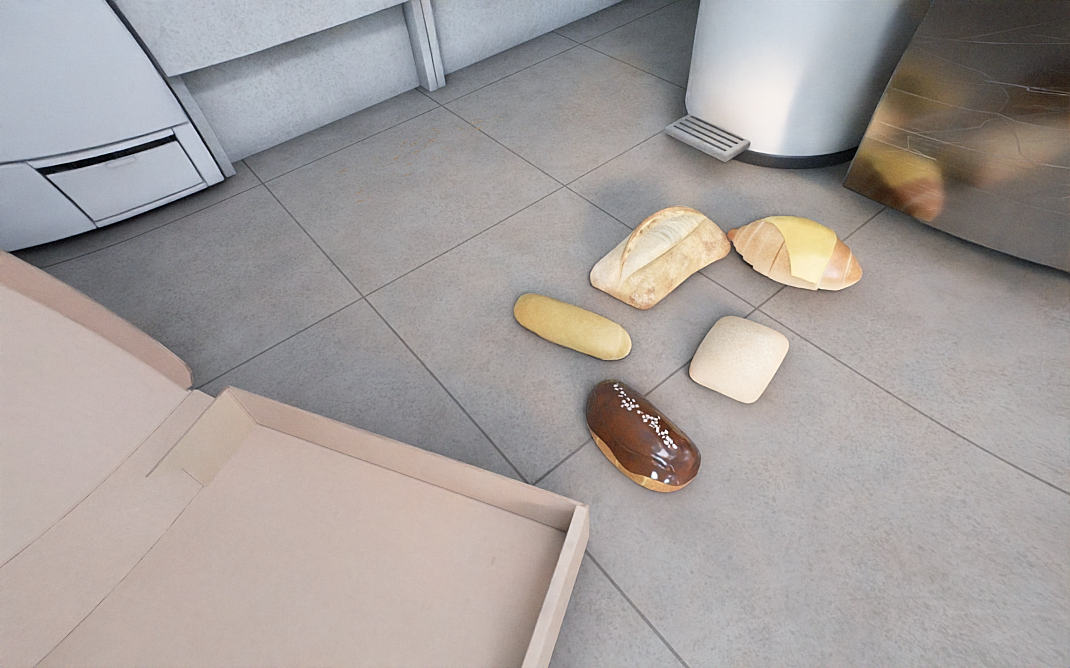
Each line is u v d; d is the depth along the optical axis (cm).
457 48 104.1
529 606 44.5
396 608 45.0
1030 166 52.9
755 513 48.4
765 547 46.5
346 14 83.8
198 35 74.6
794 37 67.2
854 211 72.8
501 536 48.2
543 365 60.1
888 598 43.7
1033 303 61.2
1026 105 51.3
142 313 69.4
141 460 52.8
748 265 67.8
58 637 46.3
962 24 51.5
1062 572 45.1
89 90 70.3
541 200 78.9
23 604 46.8
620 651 42.3
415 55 99.0
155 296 71.2
